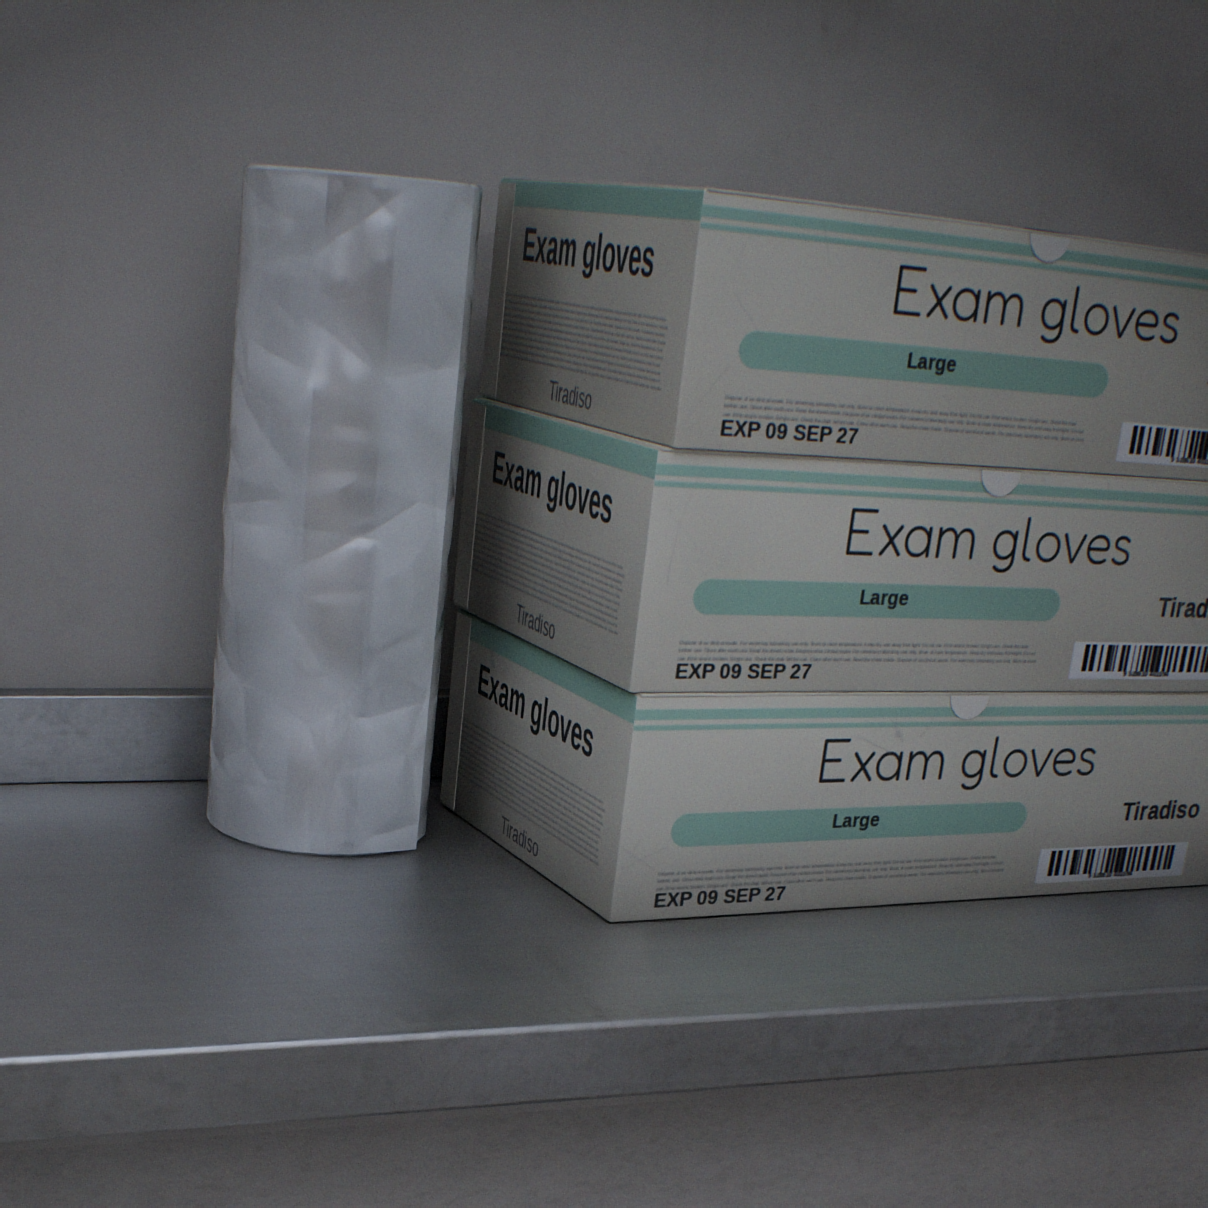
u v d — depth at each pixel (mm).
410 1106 501
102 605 665
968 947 597
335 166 641
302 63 625
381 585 594
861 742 601
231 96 621
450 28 637
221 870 599
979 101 713
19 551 649
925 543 586
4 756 659
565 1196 819
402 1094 499
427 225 561
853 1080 852
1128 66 729
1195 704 653
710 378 536
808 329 543
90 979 508
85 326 631
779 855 603
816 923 605
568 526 588
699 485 548
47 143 606
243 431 590
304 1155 768
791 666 581
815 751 595
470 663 658
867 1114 862
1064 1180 919
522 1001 522
